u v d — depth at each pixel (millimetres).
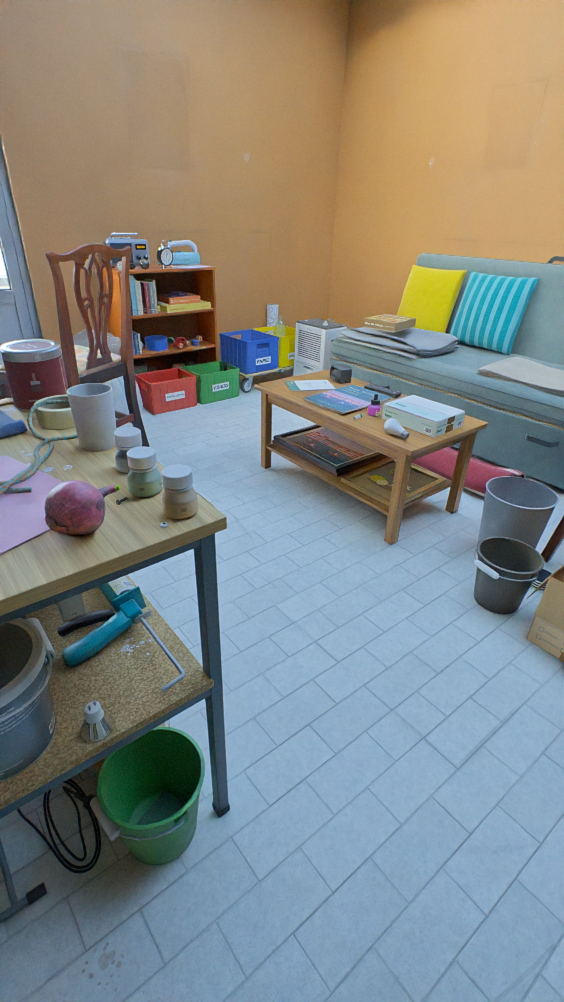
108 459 830
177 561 1821
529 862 994
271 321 3894
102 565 590
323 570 1793
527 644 1503
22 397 996
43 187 2748
